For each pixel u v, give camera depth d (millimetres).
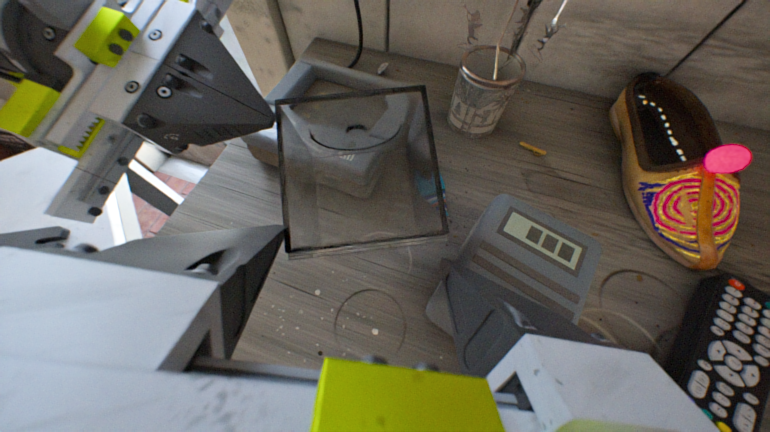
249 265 79
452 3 330
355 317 228
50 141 143
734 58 288
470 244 181
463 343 100
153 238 76
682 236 241
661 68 316
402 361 213
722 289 217
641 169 267
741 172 301
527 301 102
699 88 320
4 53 159
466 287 106
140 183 491
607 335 222
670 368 200
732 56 287
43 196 358
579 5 293
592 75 346
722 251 236
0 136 1122
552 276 166
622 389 64
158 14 156
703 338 200
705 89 319
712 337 200
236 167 304
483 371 85
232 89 161
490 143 321
